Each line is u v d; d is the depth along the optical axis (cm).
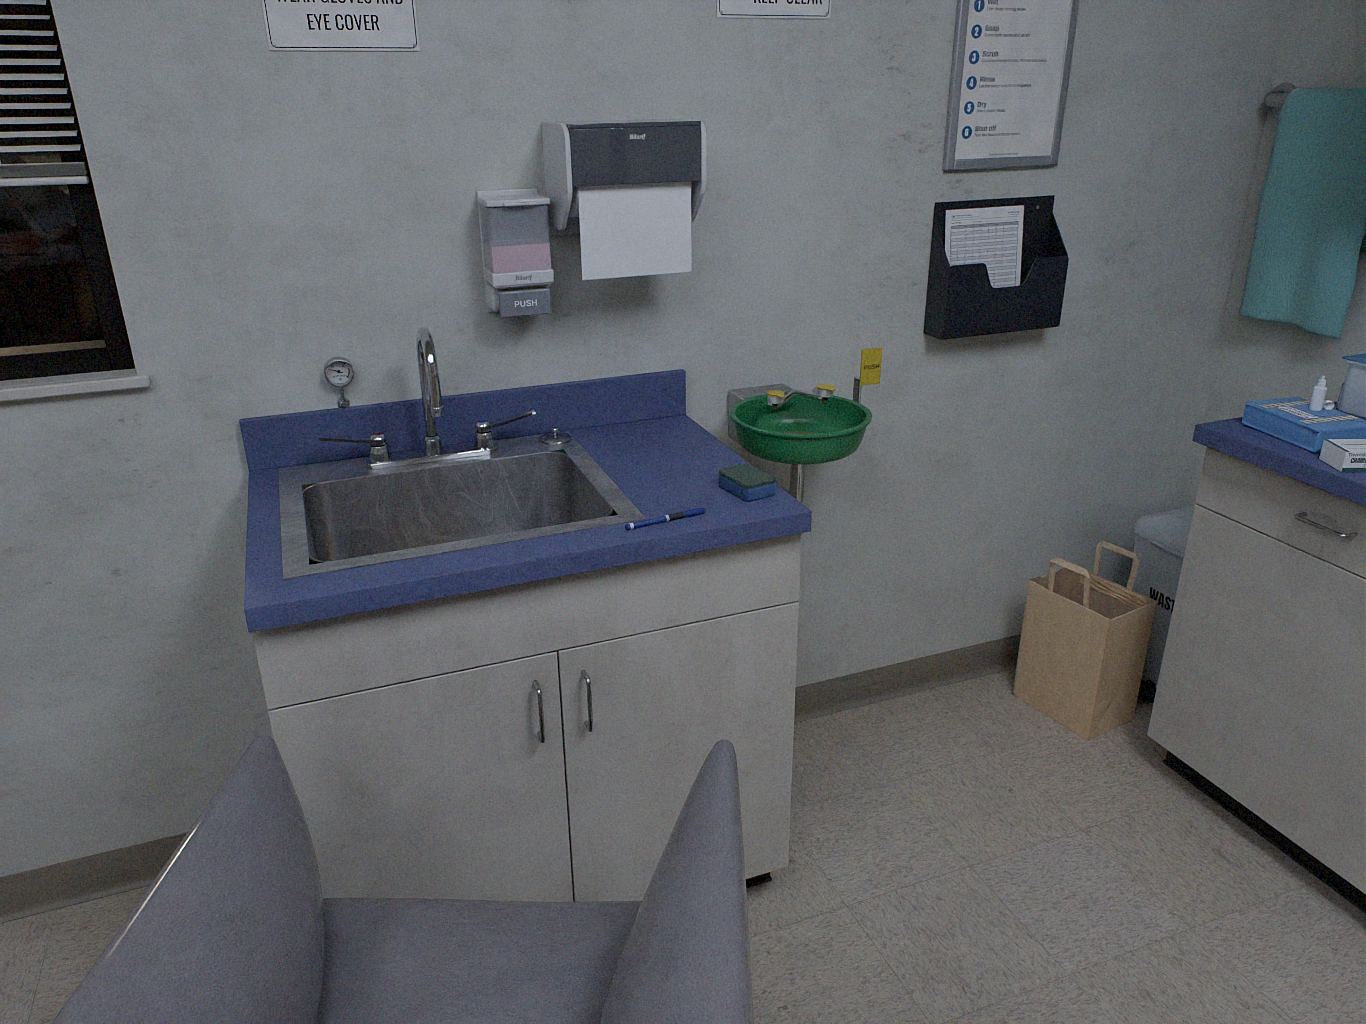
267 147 172.3
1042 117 225.1
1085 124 231.5
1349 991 185.0
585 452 195.6
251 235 176.2
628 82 190.5
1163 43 231.4
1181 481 286.8
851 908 204.3
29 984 189.4
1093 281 248.9
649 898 120.4
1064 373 256.2
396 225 184.4
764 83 200.2
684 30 190.8
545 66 184.0
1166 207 249.0
